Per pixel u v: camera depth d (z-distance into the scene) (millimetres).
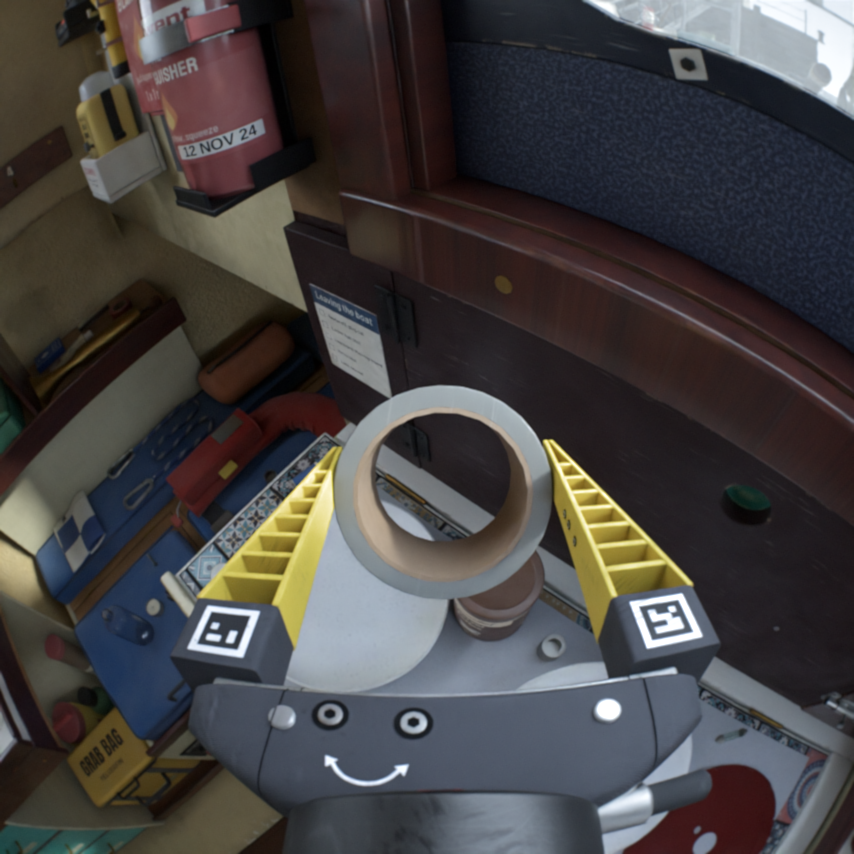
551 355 285
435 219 262
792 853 182
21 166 418
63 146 463
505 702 81
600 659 406
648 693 77
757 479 223
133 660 737
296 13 214
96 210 872
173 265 1106
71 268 897
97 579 924
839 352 173
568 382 291
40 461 844
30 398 728
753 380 183
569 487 161
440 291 305
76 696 898
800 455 183
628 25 145
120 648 752
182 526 1009
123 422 1020
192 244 625
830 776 236
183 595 463
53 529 928
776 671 311
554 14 163
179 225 612
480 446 423
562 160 235
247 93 241
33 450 738
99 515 952
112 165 434
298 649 430
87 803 621
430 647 411
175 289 1138
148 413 1076
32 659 734
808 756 270
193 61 202
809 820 206
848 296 156
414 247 290
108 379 842
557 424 327
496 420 177
